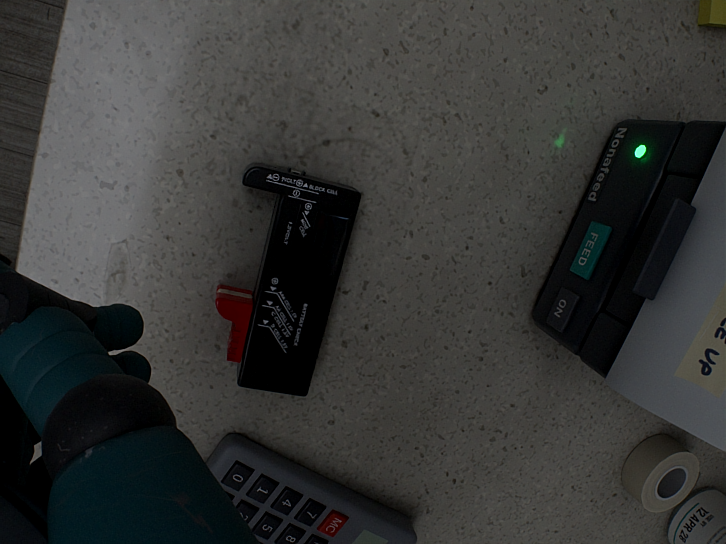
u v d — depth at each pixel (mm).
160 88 234
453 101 266
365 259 280
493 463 343
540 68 271
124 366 158
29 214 236
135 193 245
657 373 211
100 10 218
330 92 251
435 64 258
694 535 378
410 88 259
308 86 248
